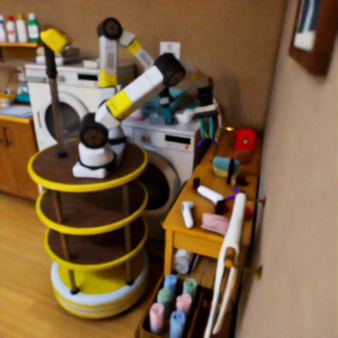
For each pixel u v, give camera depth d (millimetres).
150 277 1820
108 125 1092
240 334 760
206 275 1191
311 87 387
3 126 2182
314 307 202
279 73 1286
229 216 1104
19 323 1474
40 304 1590
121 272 1594
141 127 1637
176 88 2101
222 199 1159
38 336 1416
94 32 2122
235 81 1942
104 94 1351
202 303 1074
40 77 1840
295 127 481
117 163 1245
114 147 1367
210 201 1197
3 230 2159
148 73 1055
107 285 1506
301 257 272
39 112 1955
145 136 1624
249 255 1084
